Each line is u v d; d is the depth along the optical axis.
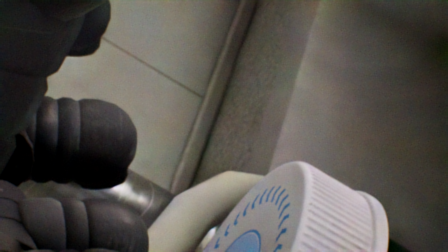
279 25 0.786
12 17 0.095
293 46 0.702
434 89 0.705
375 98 0.676
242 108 0.752
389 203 0.631
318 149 0.630
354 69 0.682
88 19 0.165
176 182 0.759
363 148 0.647
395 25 0.725
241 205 0.181
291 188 0.162
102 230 0.153
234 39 0.863
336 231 0.152
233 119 0.759
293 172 0.165
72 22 0.102
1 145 0.103
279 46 0.752
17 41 0.097
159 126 0.790
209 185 0.358
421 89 0.700
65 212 0.154
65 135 0.161
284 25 0.772
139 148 0.770
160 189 0.641
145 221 0.626
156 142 0.780
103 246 0.153
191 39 0.852
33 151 0.161
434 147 0.674
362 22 0.711
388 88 0.686
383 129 0.663
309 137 0.633
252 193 0.179
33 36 0.098
